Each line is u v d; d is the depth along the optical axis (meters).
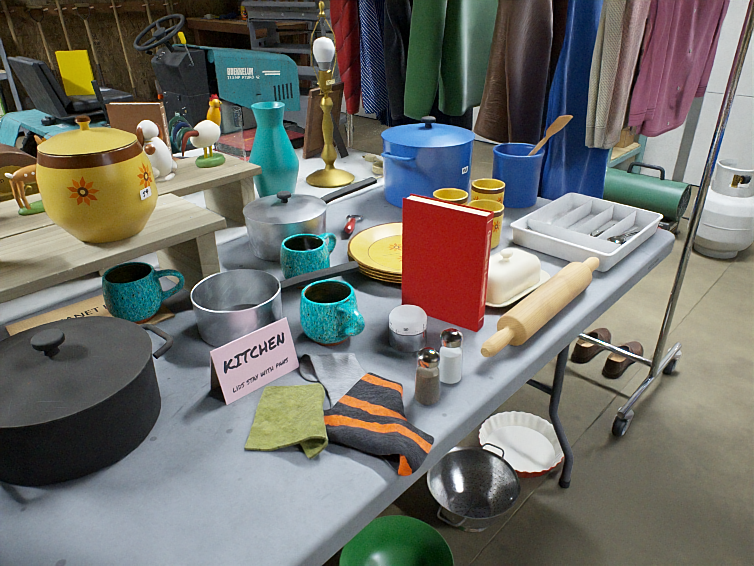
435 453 0.764
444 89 1.818
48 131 3.013
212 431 0.777
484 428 1.777
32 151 3.397
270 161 1.474
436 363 0.786
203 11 6.486
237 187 1.370
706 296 2.553
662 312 2.436
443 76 1.780
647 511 1.542
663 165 3.925
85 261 0.879
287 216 1.199
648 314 2.423
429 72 1.733
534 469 1.665
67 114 3.040
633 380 2.034
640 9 1.482
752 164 3.560
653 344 2.229
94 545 0.623
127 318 0.983
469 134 1.480
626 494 1.592
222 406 0.822
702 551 1.435
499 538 1.472
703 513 1.535
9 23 5.105
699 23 1.501
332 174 1.672
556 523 1.510
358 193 1.620
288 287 0.987
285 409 0.801
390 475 0.707
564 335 0.988
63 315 1.036
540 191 1.720
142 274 1.041
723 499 1.575
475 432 1.810
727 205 2.732
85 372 0.705
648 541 1.461
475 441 1.776
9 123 3.311
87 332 0.781
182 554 0.613
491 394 0.844
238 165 1.379
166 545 0.623
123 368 0.725
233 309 1.051
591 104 1.481
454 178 1.452
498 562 1.412
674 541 1.460
